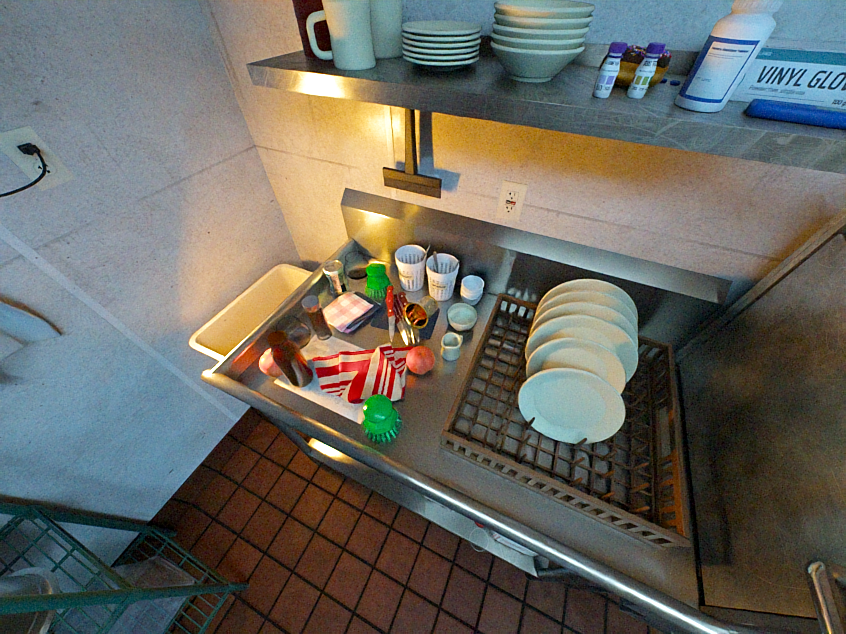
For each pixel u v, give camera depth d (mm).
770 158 400
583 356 730
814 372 521
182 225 1008
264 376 887
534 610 1193
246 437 1610
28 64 638
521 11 449
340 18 527
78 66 700
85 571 1077
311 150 1059
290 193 1255
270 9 796
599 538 642
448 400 842
